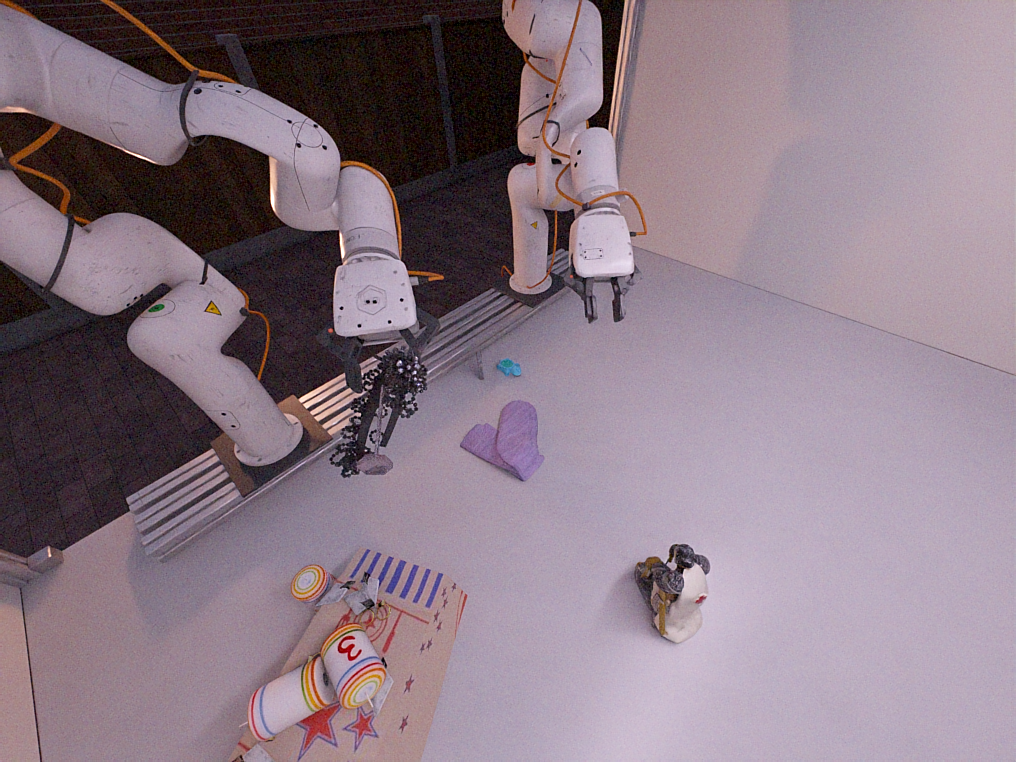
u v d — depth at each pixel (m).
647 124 1.110
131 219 0.518
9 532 1.501
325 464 0.772
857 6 0.740
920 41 0.712
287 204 0.475
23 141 1.967
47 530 1.501
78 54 0.368
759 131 0.945
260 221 2.907
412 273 0.548
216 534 0.679
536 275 1.061
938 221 0.821
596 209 0.599
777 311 1.066
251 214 2.839
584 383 0.902
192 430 1.825
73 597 0.615
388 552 0.646
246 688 0.525
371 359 0.926
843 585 0.587
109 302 0.487
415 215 3.478
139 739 0.493
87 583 0.629
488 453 0.757
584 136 0.608
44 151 2.033
